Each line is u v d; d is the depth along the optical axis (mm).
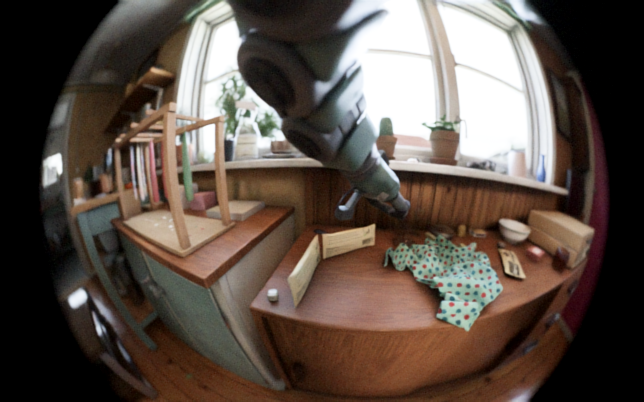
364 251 400
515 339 172
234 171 627
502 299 165
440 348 194
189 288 249
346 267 336
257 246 358
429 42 432
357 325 193
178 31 477
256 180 617
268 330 242
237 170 623
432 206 510
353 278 299
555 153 272
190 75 578
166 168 201
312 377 290
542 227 251
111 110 663
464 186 468
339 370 255
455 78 428
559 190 236
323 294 258
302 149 168
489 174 332
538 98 273
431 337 189
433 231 460
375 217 555
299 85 79
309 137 140
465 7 268
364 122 160
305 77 73
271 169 594
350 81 107
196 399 244
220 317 250
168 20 370
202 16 428
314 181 563
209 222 379
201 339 346
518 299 144
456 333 180
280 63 67
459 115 468
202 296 243
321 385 304
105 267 539
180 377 316
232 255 265
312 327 201
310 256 289
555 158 278
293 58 64
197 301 256
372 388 274
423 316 191
